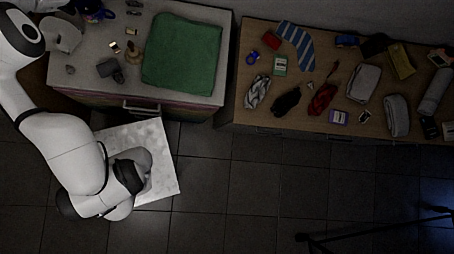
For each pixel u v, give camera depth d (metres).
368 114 1.535
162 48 1.311
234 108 1.416
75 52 1.265
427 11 1.312
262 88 1.407
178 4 1.355
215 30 1.322
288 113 1.462
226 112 1.685
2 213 1.981
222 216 2.232
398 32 1.520
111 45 1.290
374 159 2.486
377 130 1.543
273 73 1.453
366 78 1.507
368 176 2.467
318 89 1.498
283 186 2.332
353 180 2.441
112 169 0.768
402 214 2.501
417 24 1.427
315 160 2.393
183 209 2.184
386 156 2.507
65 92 1.319
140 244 2.117
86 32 1.277
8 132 2.013
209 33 1.328
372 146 2.490
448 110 1.624
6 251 1.974
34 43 0.658
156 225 2.144
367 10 1.331
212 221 2.217
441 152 2.603
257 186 2.294
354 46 1.512
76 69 1.261
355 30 1.533
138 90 1.301
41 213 2.018
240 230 2.250
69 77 1.254
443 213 2.568
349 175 2.438
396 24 1.439
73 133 0.671
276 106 1.417
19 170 2.011
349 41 1.475
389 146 2.518
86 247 2.054
